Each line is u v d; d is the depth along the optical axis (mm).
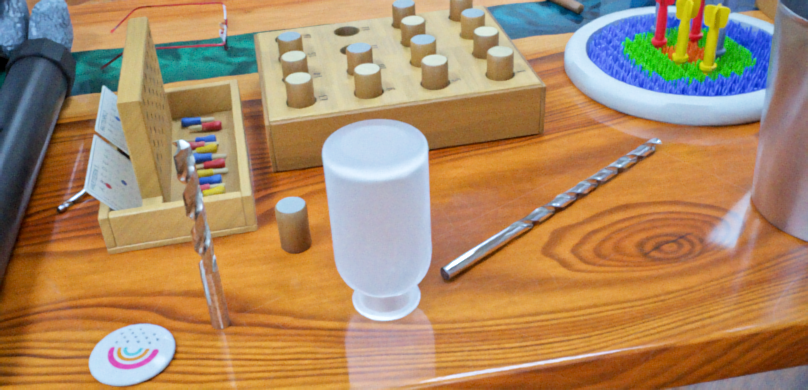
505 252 653
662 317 584
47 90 820
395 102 752
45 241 699
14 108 766
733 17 941
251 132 831
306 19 1062
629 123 805
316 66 821
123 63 692
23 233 710
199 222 546
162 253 676
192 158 526
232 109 859
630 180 725
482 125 777
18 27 981
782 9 592
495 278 628
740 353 578
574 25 1001
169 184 734
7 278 661
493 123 778
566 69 891
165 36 1042
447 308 604
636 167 741
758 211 678
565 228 674
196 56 988
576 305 599
